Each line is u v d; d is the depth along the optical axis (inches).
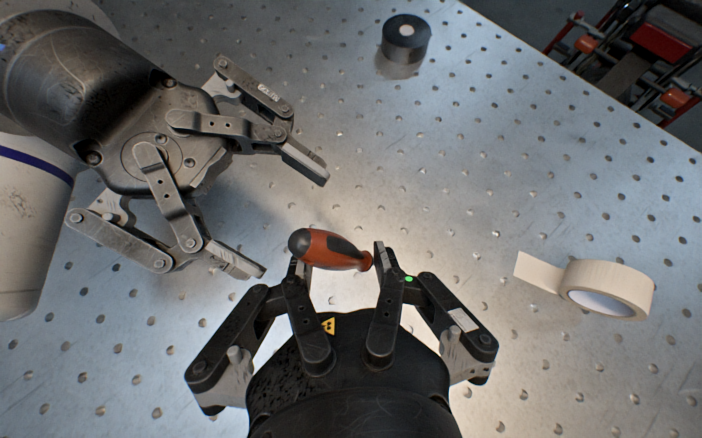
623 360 13.43
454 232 15.62
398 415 2.70
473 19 21.52
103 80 5.12
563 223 15.82
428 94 18.98
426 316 6.02
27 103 4.96
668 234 15.62
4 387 12.95
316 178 7.43
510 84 19.30
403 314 14.11
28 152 8.13
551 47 52.14
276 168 16.97
